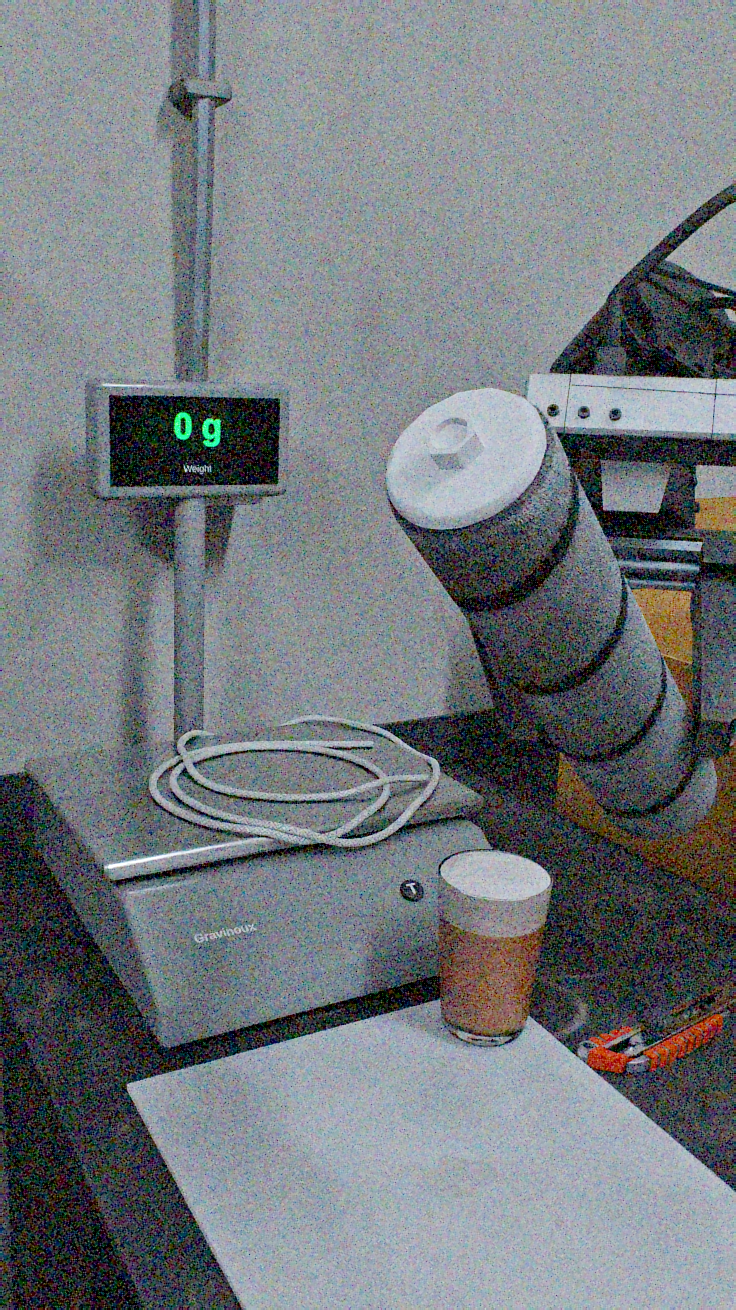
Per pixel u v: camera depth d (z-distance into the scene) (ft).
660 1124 2.249
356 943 2.588
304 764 3.168
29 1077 3.290
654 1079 2.391
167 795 2.904
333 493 3.785
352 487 3.814
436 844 2.873
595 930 3.015
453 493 0.972
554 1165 2.099
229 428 3.210
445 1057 2.410
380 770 3.091
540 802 3.884
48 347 3.219
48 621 3.417
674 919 3.095
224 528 3.623
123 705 3.604
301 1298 1.777
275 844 2.701
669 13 3.964
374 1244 1.892
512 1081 2.339
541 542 1.002
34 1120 3.334
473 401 1.017
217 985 2.409
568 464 1.019
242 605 3.722
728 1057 2.480
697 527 4.012
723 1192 2.048
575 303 4.075
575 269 4.038
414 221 3.682
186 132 3.258
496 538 0.978
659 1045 2.449
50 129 3.079
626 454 1.424
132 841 2.624
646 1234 1.941
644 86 3.988
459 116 3.667
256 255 3.450
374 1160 2.091
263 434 3.266
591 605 1.096
